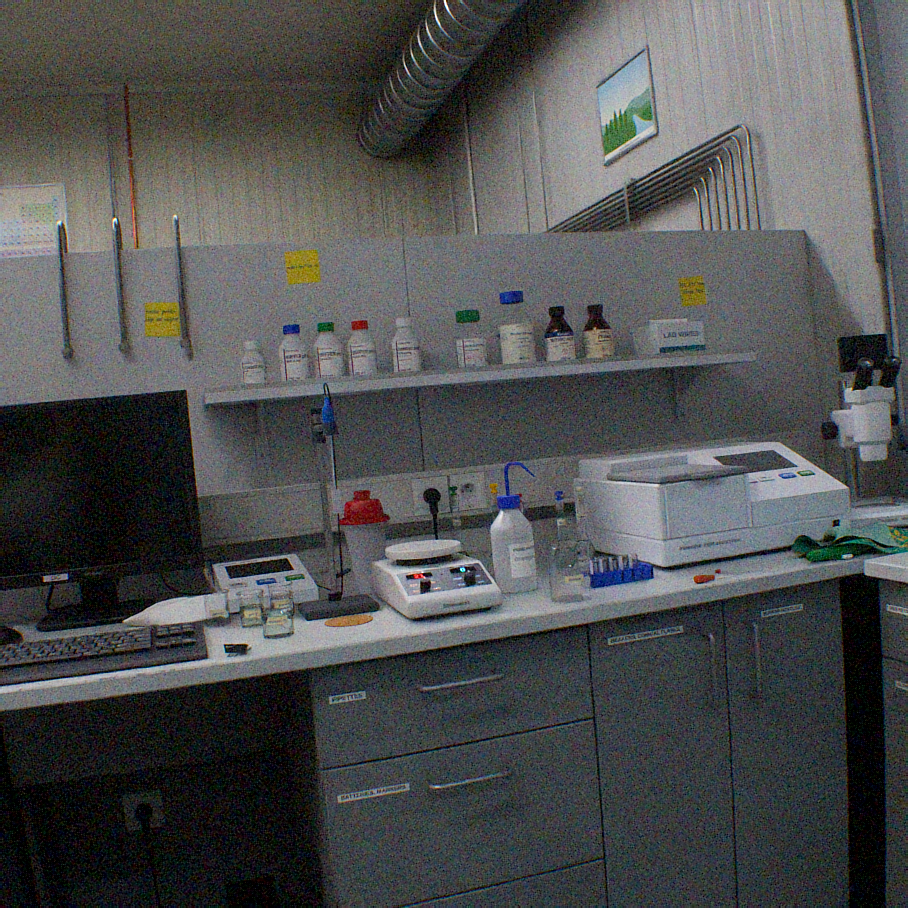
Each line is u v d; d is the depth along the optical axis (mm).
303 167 5504
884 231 2099
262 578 1775
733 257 2436
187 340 1999
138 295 1996
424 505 2133
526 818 1500
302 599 1724
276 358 2087
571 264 2297
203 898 2023
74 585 1944
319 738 1399
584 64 3643
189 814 2014
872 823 2422
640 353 2287
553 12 3854
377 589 1692
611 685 1543
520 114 4322
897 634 1602
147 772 1988
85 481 1734
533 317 2268
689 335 2221
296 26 4666
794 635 1652
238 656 1354
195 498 1788
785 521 1796
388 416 2164
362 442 2147
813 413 2515
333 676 1405
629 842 1557
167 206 5273
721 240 2425
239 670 1334
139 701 1820
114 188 5158
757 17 2570
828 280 2436
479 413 2229
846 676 2455
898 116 2010
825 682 1674
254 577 1779
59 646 1400
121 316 1962
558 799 1517
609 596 1553
